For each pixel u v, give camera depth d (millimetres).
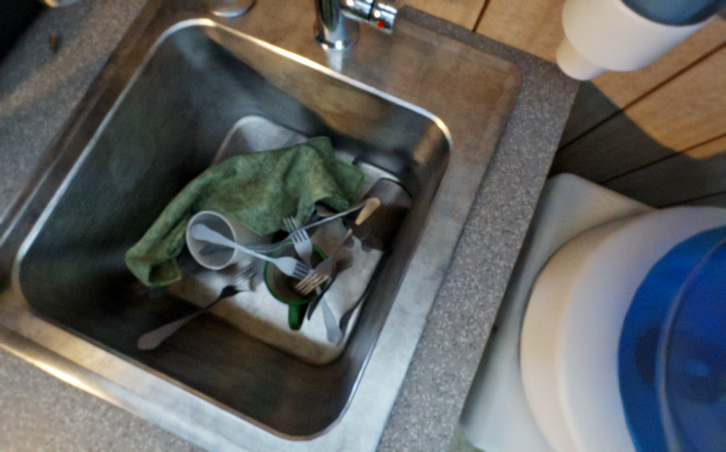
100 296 354
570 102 325
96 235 352
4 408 266
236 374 325
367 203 403
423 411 271
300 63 331
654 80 305
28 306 281
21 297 282
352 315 448
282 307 449
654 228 257
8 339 272
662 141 368
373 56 328
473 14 321
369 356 277
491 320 285
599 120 379
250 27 331
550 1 278
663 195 456
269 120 496
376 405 268
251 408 282
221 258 401
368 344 298
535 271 315
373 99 334
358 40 331
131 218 387
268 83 396
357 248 465
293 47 328
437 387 274
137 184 375
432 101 320
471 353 280
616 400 229
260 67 370
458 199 302
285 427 276
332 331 355
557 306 257
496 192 306
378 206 397
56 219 304
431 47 331
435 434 268
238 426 264
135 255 370
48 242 306
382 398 269
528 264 322
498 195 306
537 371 268
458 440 1095
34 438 262
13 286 282
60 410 266
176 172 425
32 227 291
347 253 464
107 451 262
